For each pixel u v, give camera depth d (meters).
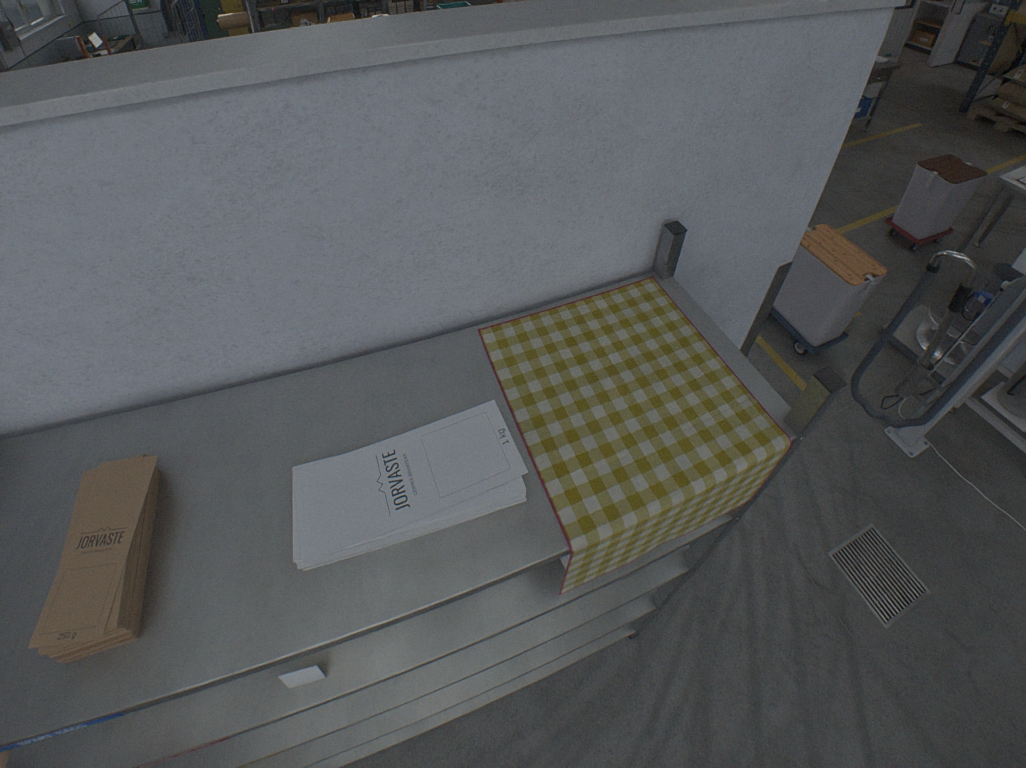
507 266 0.943
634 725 1.391
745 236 1.198
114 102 0.549
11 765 0.596
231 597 0.564
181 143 0.614
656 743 1.347
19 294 0.634
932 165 3.160
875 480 2.026
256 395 0.835
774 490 2.038
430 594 0.575
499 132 0.778
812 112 1.039
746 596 1.693
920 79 6.449
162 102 0.580
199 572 0.587
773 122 1.006
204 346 0.797
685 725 1.381
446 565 0.605
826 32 0.924
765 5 0.826
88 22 6.456
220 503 0.669
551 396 0.833
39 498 0.656
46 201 0.586
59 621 0.484
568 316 0.993
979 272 3.139
